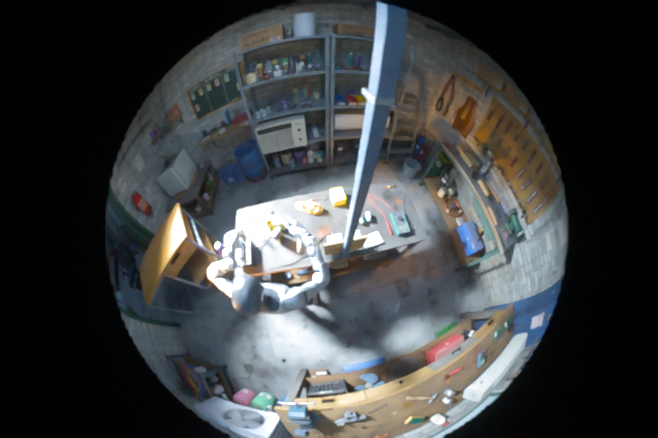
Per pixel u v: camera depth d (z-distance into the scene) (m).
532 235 0.707
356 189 0.385
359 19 0.445
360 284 1.704
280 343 1.392
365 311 1.580
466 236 1.636
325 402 0.593
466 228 1.619
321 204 1.094
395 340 1.426
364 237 0.786
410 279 1.724
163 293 1.385
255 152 1.835
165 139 1.056
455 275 1.725
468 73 0.685
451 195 2.015
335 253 0.919
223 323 1.408
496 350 0.520
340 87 1.528
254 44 0.487
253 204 2.101
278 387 1.118
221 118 1.410
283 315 1.534
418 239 1.004
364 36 0.624
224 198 2.153
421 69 1.164
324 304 1.607
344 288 1.684
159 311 1.207
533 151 0.396
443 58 0.812
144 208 0.889
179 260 0.852
